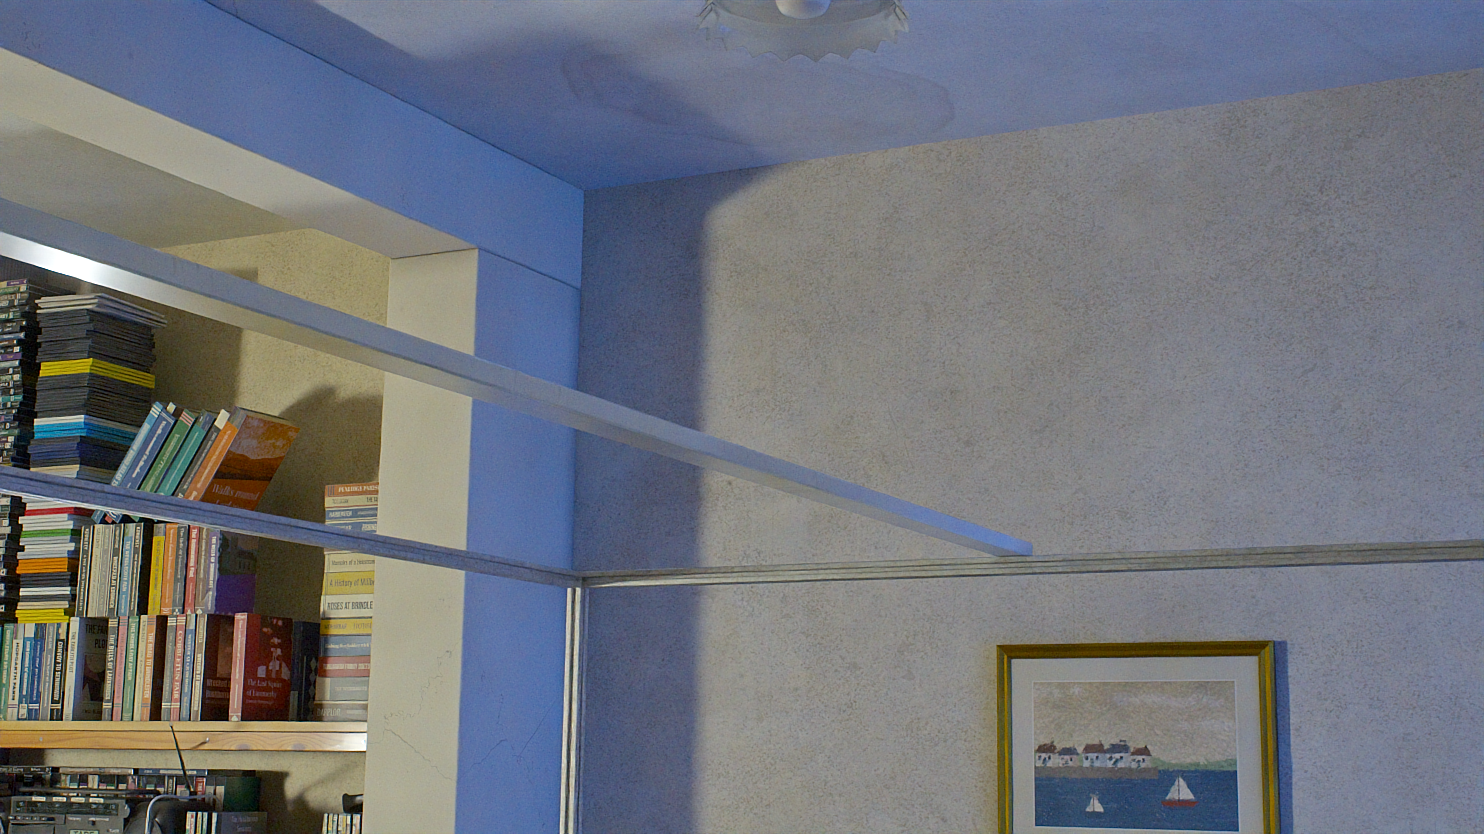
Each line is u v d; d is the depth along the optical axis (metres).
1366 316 3.188
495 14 3.014
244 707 3.701
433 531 3.517
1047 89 3.304
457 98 3.394
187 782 3.821
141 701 3.805
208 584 3.782
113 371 4.092
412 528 3.539
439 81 3.312
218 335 4.290
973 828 3.342
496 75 3.279
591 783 3.688
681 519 3.696
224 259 4.319
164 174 3.857
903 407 3.529
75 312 4.053
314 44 3.151
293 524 1.972
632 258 3.841
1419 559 2.009
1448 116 3.182
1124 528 3.310
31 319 4.142
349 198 3.286
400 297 3.638
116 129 2.948
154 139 2.992
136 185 3.933
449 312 3.582
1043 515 3.378
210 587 3.778
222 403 4.252
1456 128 3.174
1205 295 3.314
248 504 3.945
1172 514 3.277
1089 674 3.283
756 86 3.312
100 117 2.894
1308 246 3.250
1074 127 3.471
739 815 3.541
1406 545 2.017
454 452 3.525
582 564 3.777
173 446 3.878
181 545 3.829
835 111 3.430
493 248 3.616
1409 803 3.036
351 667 3.769
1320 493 3.174
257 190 3.249
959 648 3.406
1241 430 3.249
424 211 3.434
